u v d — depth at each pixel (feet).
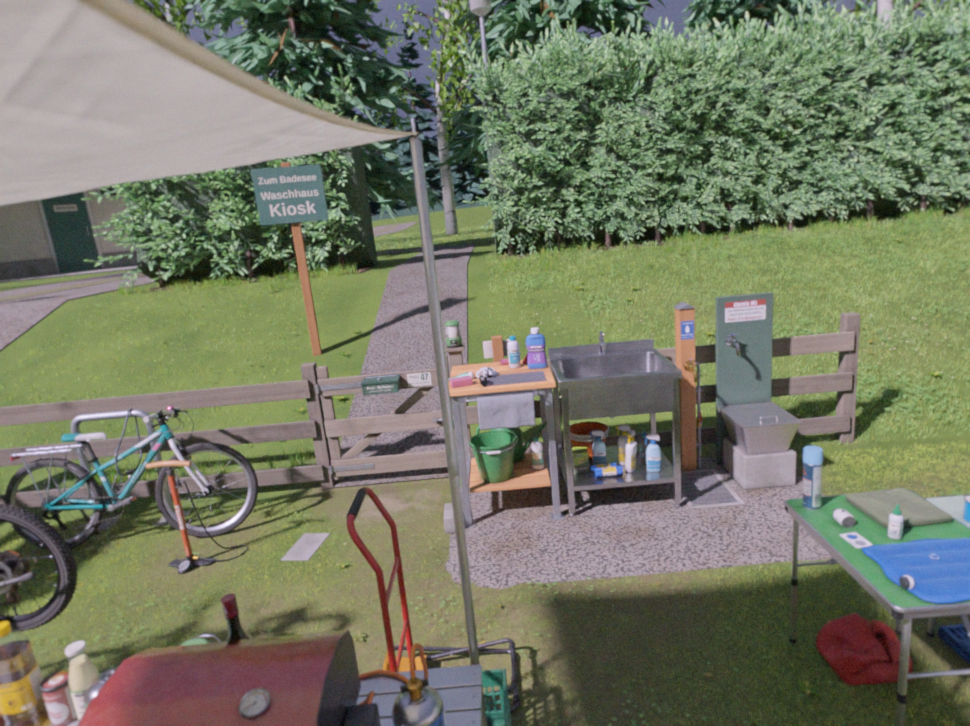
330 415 14.190
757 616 8.975
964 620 6.408
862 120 26.635
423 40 68.242
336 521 13.014
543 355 12.530
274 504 14.105
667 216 27.647
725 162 27.291
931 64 26.917
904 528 7.174
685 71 26.218
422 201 4.393
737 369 13.502
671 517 11.923
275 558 11.771
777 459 12.613
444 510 12.348
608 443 14.355
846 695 7.458
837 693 7.520
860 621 7.961
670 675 8.003
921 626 8.508
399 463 14.428
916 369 16.599
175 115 2.010
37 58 1.379
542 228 27.624
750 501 12.264
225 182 26.297
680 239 28.967
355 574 10.979
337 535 12.422
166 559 12.121
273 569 11.394
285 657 4.035
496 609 9.654
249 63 35.312
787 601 9.241
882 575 6.366
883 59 27.179
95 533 13.410
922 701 7.312
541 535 11.696
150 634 9.854
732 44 26.423
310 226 27.212
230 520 12.907
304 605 10.218
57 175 2.357
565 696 7.831
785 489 12.624
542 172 26.798
